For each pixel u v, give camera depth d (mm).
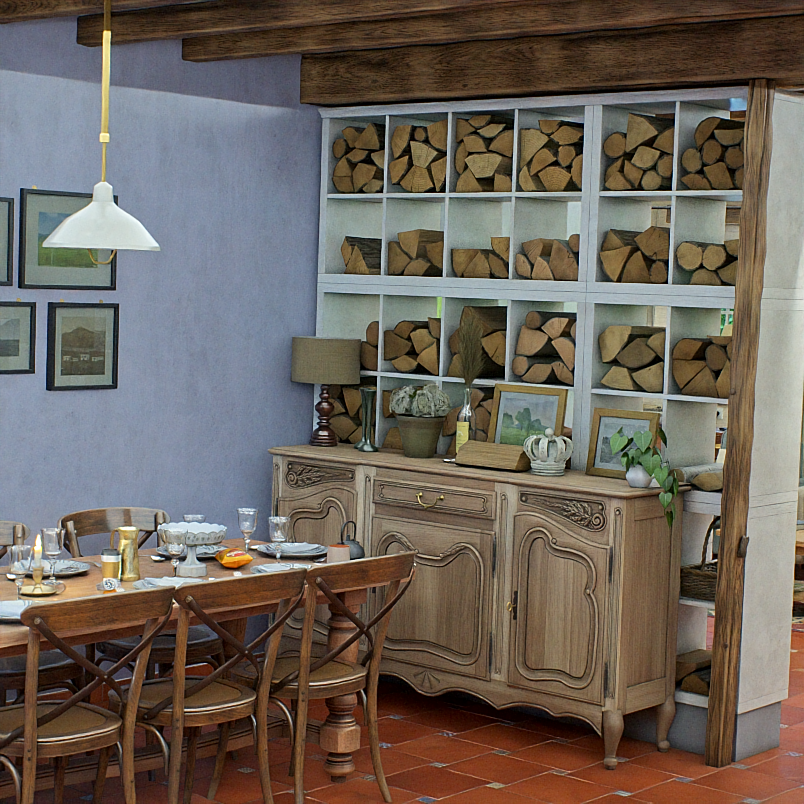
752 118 6453
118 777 6232
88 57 7029
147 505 7426
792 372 6816
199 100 7493
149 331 7369
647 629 6667
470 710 7391
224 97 7600
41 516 7007
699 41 6589
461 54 7329
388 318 7839
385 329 7829
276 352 7947
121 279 7235
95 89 7066
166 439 7481
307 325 8087
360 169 7906
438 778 6357
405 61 7530
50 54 6886
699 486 6791
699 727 6809
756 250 6475
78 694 4973
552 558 6682
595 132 7031
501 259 7402
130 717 5196
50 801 5921
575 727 7163
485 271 7436
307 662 5727
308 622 5687
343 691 5870
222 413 7719
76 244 5491
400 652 7187
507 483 6821
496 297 7379
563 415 7060
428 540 7074
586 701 6588
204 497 7671
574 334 7166
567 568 6638
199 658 6364
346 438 7991
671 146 6831
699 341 6764
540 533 6715
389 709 7360
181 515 7576
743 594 6647
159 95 7322
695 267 6769
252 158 7752
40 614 4813
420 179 7661
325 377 7649
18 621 5044
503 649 6854
